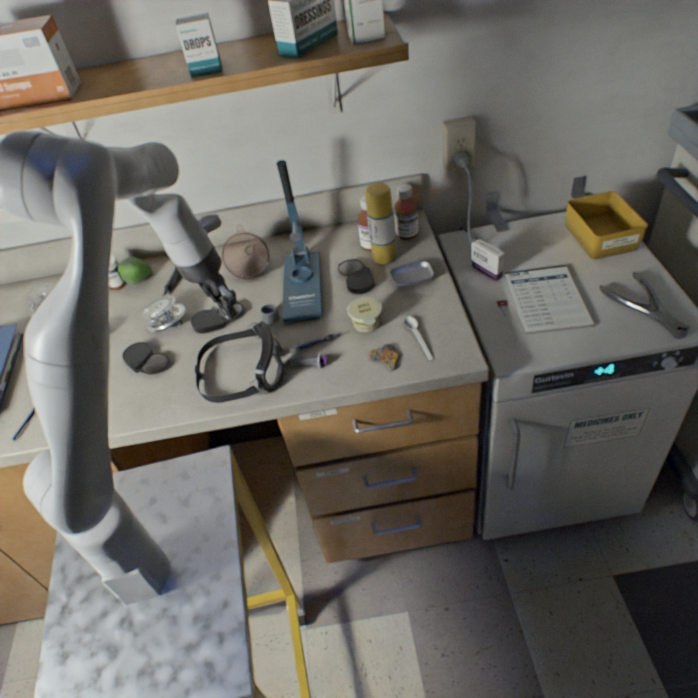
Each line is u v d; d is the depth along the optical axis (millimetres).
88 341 680
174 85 1135
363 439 1376
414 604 1801
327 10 1197
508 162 1604
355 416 1313
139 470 1178
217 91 1151
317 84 1397
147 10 1247
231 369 1315
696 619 1678
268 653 1756
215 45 1157
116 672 920
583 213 1590
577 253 1522
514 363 1298
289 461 2211
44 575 1633
